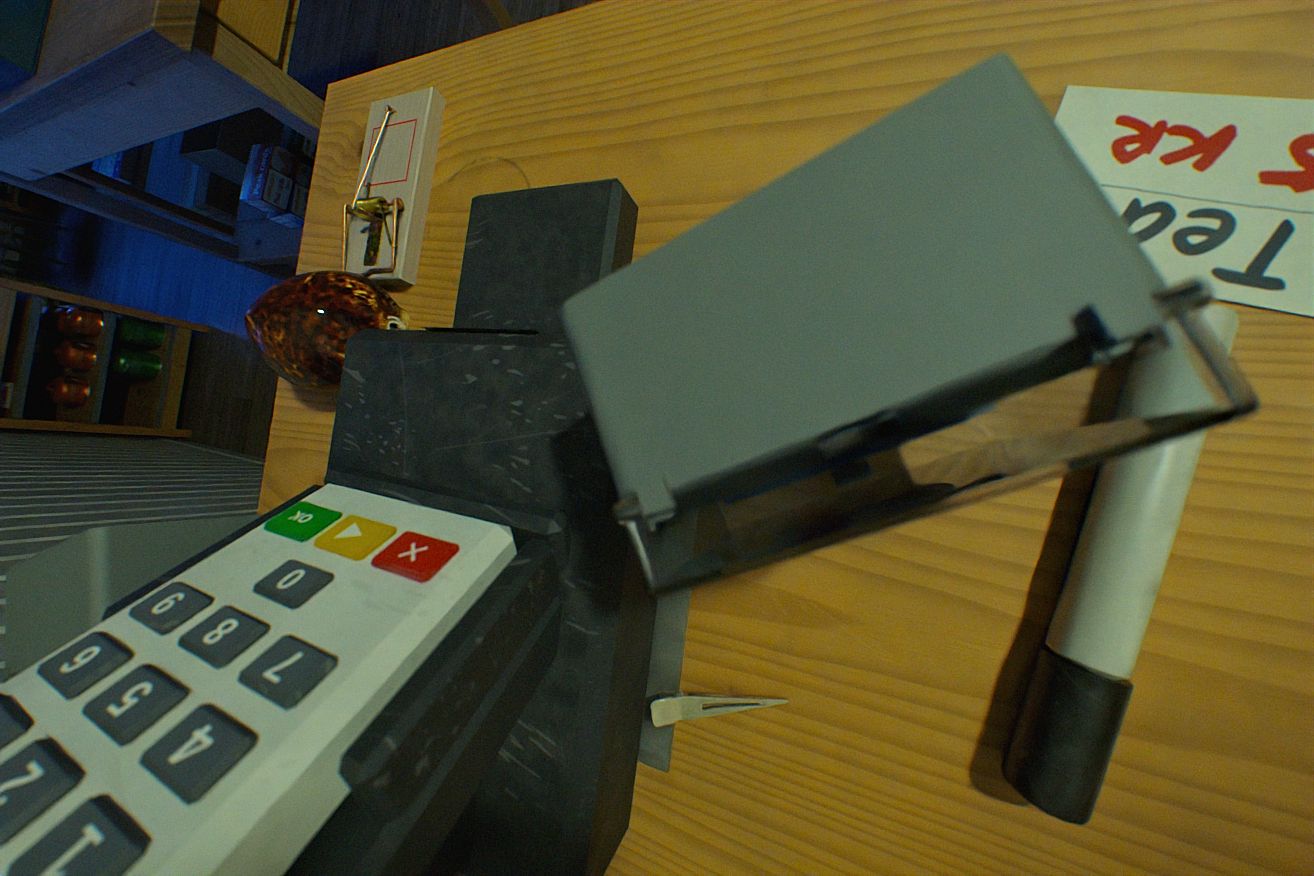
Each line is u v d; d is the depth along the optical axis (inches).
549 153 8.04
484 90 8.80
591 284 6.37
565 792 4.76
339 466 6.24
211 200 60.72
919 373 2.18
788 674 5.82
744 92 6.73
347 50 69.45
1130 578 4.18
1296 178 4.38
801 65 6.43
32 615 5.67
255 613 3.90
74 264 103.74
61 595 5.39
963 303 2.13
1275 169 4.44
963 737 5.06
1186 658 4.42
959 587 5.20
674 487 2.60
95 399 67.01
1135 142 4.90
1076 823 4.18
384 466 6.20
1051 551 4.91
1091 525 4.50
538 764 4.91
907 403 2.26
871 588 5.54
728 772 5.99
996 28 5.53
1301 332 4.30
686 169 6.99
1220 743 4.27
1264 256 4.43
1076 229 1.99
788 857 5.63
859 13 6.18
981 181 2.15
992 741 4.96
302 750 2.92
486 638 3.79
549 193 6.79
